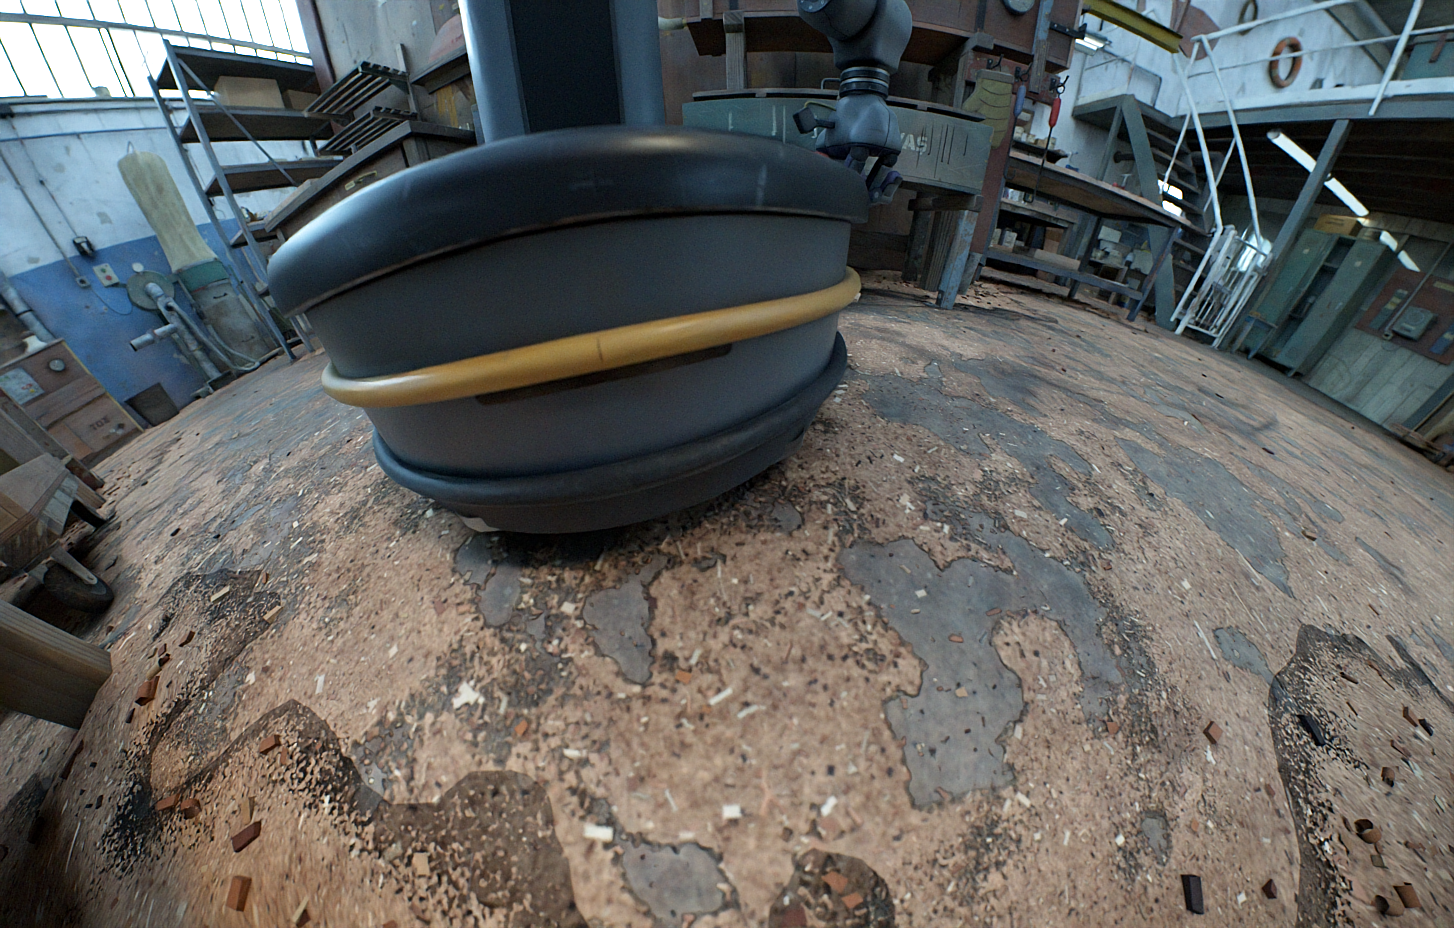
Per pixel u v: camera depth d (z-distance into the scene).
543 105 0.240
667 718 0.157
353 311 0.103
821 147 0.306
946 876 0.080
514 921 0.071
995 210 1.277
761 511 0.278
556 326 0.125
